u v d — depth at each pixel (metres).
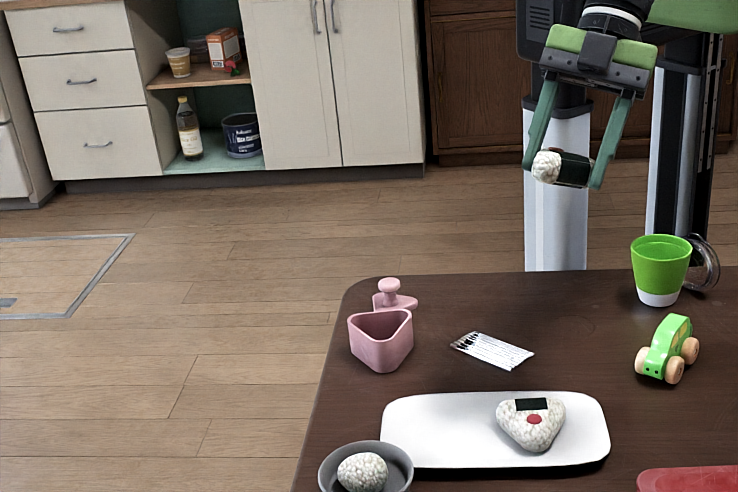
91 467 2.185
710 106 1.690
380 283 1.264
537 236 1.658
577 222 1.605
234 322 2.755
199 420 2.314
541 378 1.095
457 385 1.099
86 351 2.688
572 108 1.497
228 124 3.750
